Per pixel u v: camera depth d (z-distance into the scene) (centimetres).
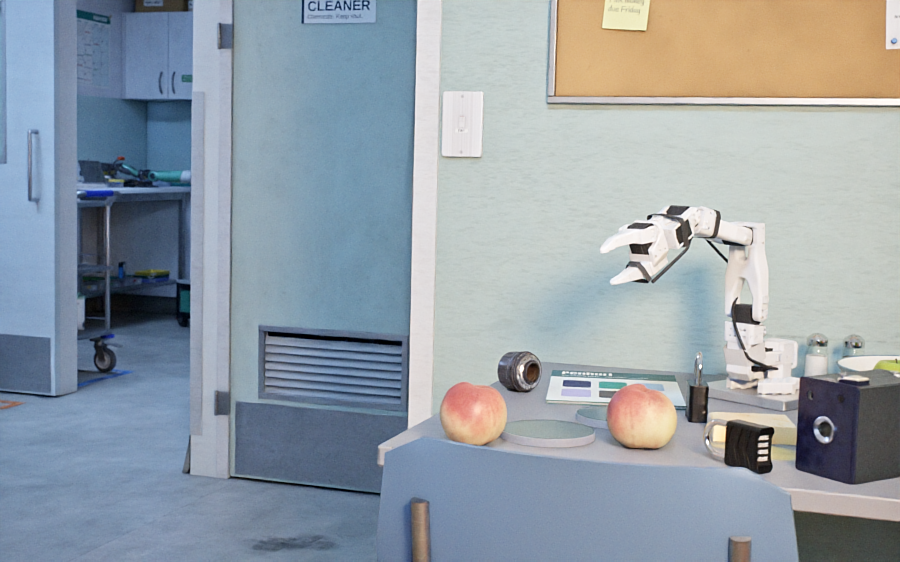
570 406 180.1
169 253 867.5
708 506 110.5
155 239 870.3
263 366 421.7
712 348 214.4
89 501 397.2
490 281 226.4
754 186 210.1
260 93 414.6
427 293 229.5
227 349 425.1
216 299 425.9
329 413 415.4
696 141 212.6
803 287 208.8
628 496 111.7
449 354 230.0
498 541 117.4
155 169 933.8
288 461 421.7
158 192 815.5
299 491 415.4
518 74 221.7
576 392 188.0
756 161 209.7
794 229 208.5
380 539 124.6
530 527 115.6
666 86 212.3
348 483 415.1
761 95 207.4
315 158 410.0
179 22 881.4
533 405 180.2
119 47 895.8
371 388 411.3
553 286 222.6
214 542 357.9
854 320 206.6
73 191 572.4
